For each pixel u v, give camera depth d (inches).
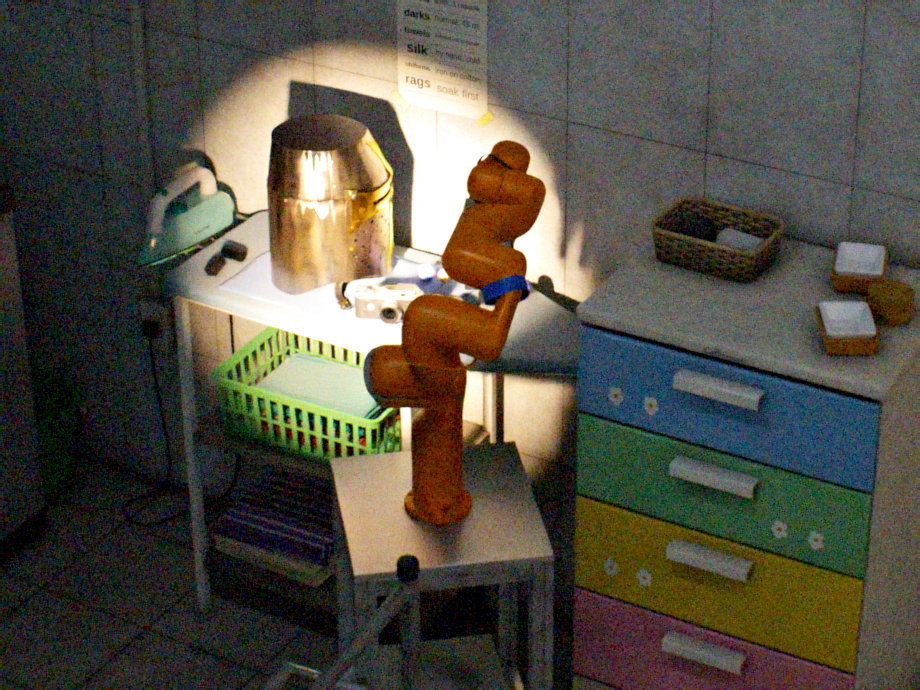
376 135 178.90
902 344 148.07
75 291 203.66
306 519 186.95
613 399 153.87
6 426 190.35
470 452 165.51
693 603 157.30
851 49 154.87
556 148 170.59
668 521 156.00
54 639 184.92
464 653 168.45
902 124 155.08
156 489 206.41
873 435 144.36
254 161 186.51
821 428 146.17
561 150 170.43
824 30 155.36
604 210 170.55
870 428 144.25
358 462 164.09
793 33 156.67
